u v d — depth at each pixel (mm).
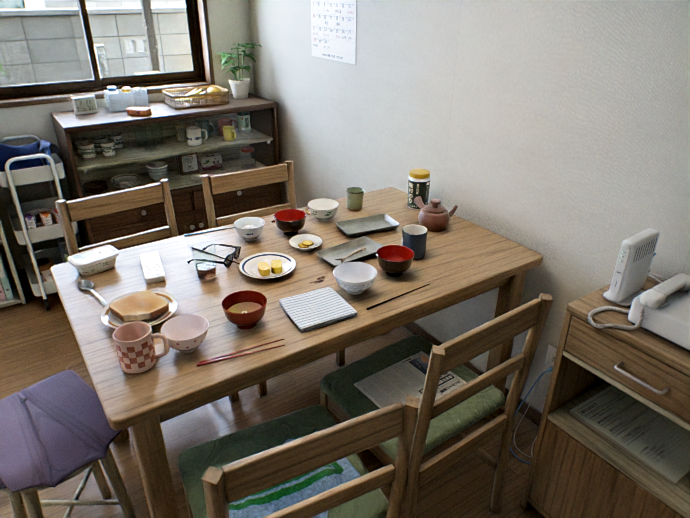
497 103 1813
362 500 1224
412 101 2161
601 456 1403
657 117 1397
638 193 1490
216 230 1897
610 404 1549
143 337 1175
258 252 1750
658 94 1381
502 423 1518
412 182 2045
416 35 2048
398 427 1002
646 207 1481
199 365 1228
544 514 1638
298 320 1375
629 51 1413
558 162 1675
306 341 1318
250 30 3175
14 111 2675
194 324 1314
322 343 1320
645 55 1383
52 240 3010
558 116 1634
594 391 1609
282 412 2085
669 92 1358
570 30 1533
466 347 1191
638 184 1483
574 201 1663
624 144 1487
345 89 2525
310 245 1768
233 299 1393
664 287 1240
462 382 1575
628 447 1403
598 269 1654
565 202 1691
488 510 1703
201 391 1167
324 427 1424
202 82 3185
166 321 1284
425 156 2180
